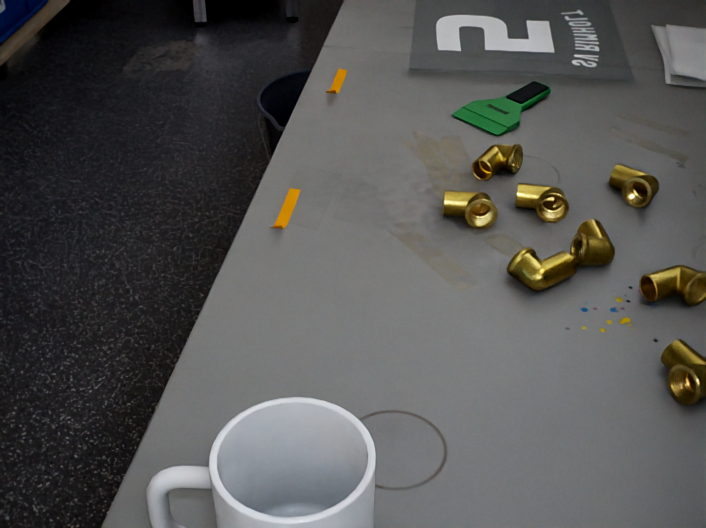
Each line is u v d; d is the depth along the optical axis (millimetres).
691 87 1014
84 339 1923
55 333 1938
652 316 705
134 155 2519
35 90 2826
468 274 746
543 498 567
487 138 922
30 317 1978
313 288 730
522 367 660
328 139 919
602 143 915
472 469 585
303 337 684
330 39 1111
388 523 552
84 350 1896
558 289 731
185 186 2396
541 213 802
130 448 1688
